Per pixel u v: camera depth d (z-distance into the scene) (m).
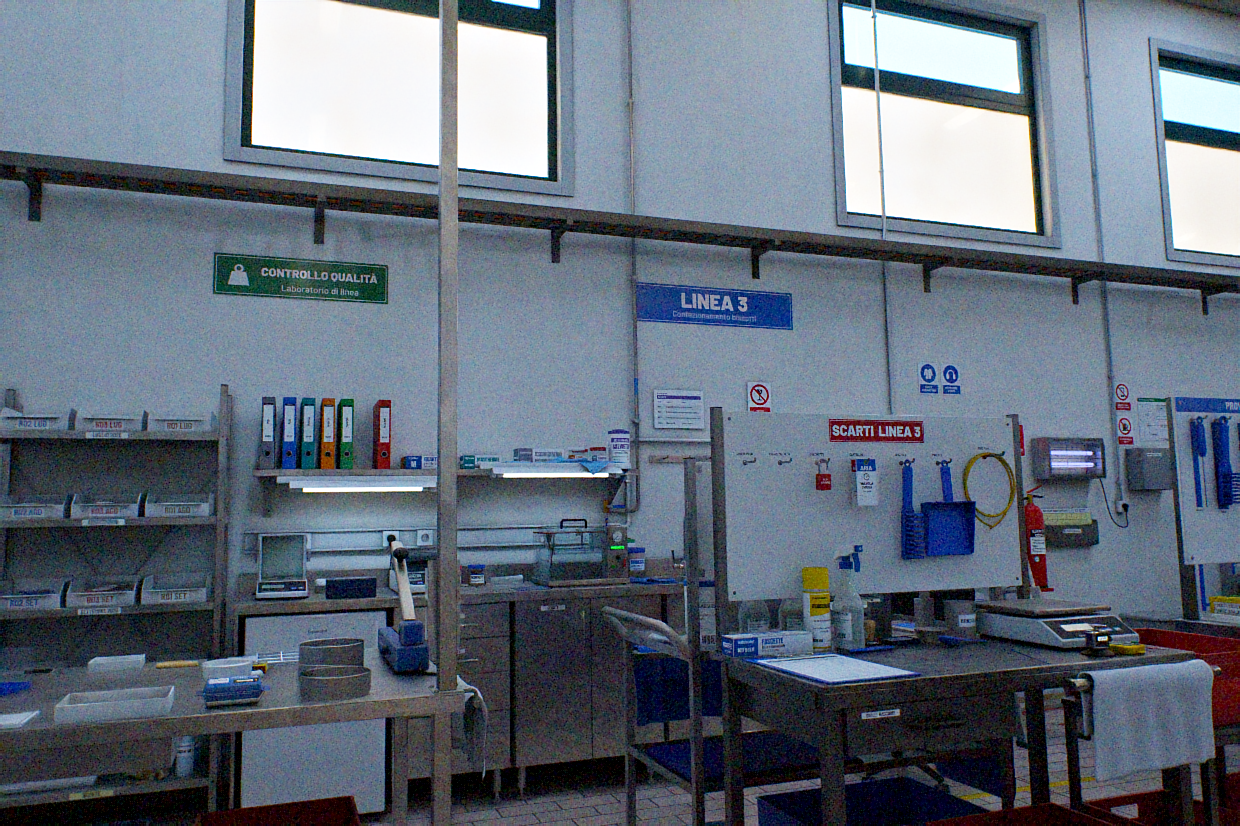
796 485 2.351
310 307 4.432
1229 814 2.386
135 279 4.182
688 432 5.047
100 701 1.933
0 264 4.005
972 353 5.777
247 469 4.259
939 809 2.871
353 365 4.472
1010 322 5.910
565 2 5.054
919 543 2.389
